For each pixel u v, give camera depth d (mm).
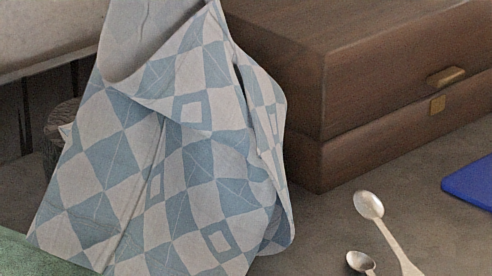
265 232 721
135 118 609
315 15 768
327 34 741
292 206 761
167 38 606
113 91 603
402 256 641
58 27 829
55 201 618
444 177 786
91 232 614
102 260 617
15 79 778
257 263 705
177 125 648
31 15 808
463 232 737
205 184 675
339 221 746
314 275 695
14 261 696
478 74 846
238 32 767
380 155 800
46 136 701
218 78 621
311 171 766
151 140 619
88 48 820
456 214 755
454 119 846
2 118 784
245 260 682
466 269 702
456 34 802
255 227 684
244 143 628
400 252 643
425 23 772
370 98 765
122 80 594
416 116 811
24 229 734
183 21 609
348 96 748
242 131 628
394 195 774
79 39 847
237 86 635
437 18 779
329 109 740
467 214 756
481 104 863
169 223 653
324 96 732
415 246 723
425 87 803
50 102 807
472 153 825
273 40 745
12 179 786
